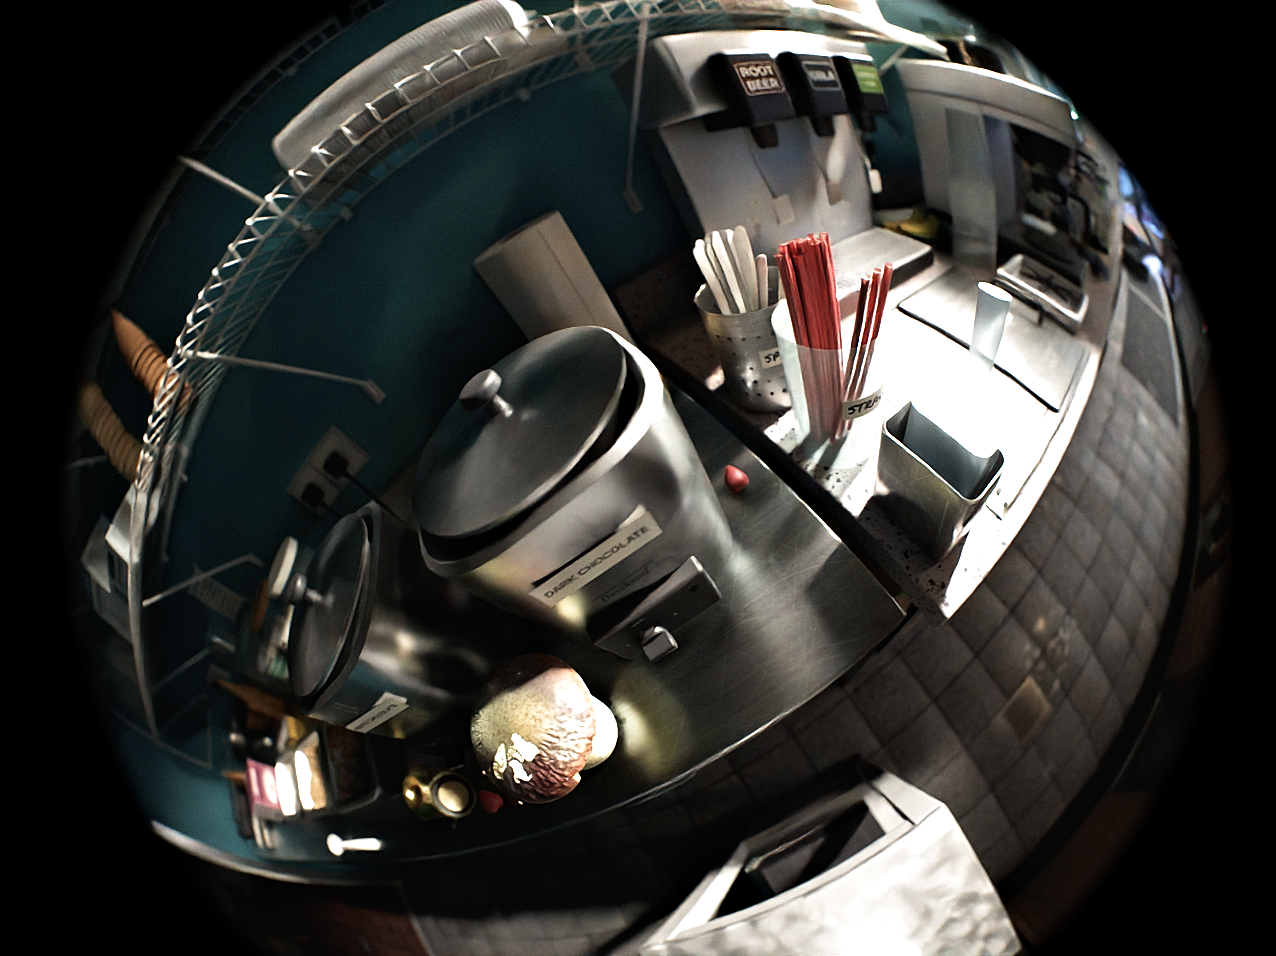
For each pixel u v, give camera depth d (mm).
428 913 857
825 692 978
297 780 357
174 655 400
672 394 507
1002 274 334
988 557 241
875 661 956
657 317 623
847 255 478
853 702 925
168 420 123
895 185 548
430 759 359
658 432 199
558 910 816
